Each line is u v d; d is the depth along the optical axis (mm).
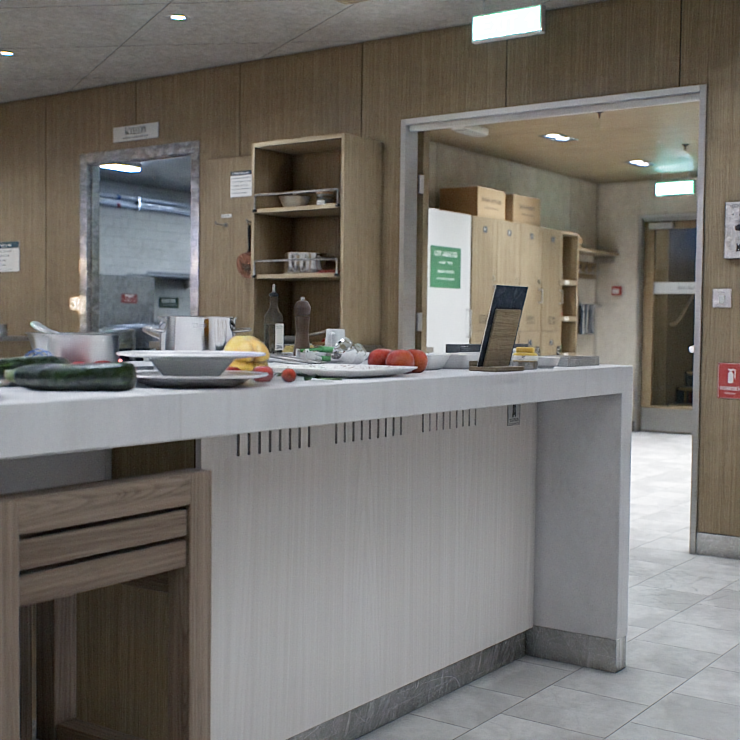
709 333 5070
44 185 7752
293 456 2523
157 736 2383
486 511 3244
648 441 10170
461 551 3137
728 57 4987
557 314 9591
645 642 3687
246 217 6652
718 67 5014
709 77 5039
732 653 3573
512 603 3391
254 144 6162
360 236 5943
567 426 3420
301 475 2549
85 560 1730
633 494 6941
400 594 2894
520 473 3405
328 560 2641
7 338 7491
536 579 3495
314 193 6349
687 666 3431
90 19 5756
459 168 9110
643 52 5215
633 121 7837
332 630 2663
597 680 3285
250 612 2423
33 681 2622
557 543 3450
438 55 5866
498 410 3281
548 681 3271
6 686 1596
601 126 8047
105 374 1813
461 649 3155
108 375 1812
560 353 9663
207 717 1950
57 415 1641
